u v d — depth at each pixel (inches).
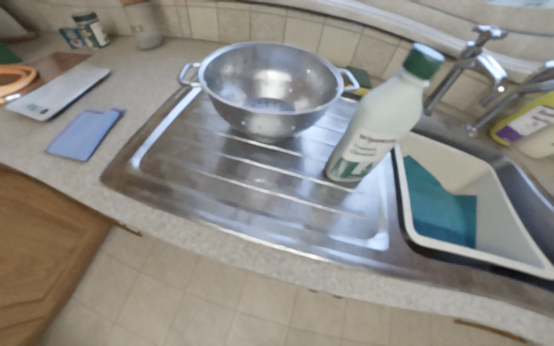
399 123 7.29
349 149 9.26
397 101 6.57
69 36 19.98
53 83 14.95
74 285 31.70
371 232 10.15
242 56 13.01
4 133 11.68
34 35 23.66
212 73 11.53
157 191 10.18
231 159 12.19
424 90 19.82
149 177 10.74
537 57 16.77
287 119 8.83
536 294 8.23
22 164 10.24
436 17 17.24
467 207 17.40
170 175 11.12
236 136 13.26
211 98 9.57
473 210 16.55
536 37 15.76
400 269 8.78
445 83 14.39
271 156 12.61
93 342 27.83
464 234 16.63
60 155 10.78
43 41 23.10
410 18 18.48
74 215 28.14
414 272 8.70
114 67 18.04
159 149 12.16
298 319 34.71
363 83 16.88
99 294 32.68
